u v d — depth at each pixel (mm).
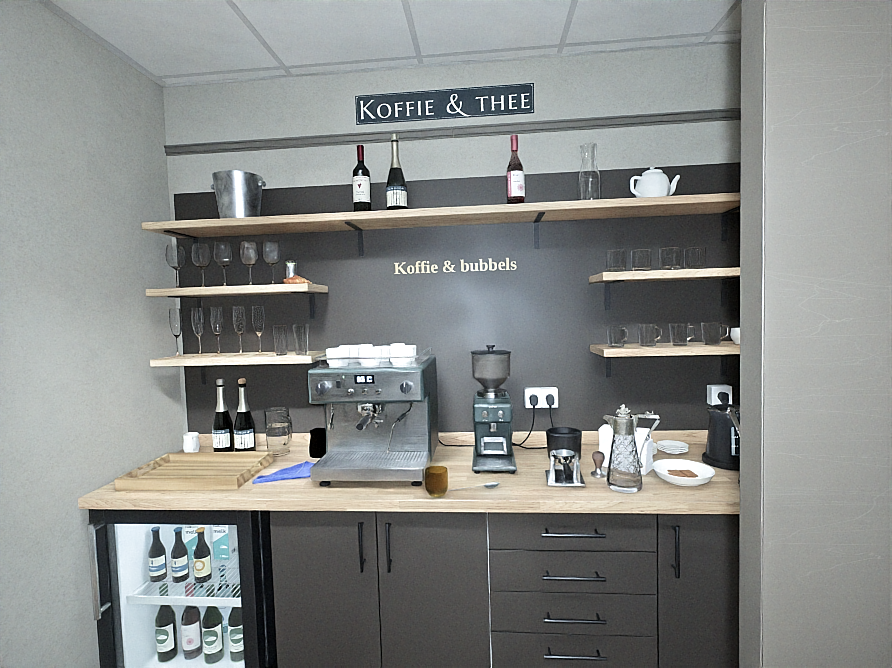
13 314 1466
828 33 427
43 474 1551
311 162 2146
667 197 1768
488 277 2091
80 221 1719
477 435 1869
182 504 1609
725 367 2018
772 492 454
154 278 2098
